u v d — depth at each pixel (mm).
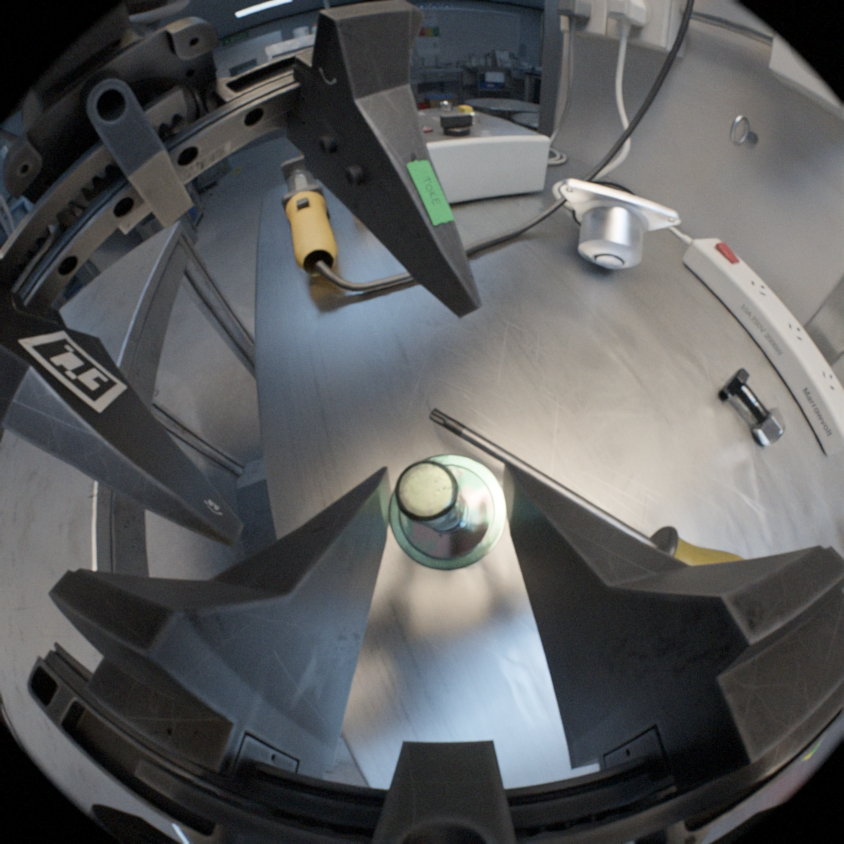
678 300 206
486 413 170
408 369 187
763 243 177
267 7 1394
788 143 85
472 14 1852
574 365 181
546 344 189
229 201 2497
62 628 91
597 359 182
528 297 210
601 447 156
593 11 126
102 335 218
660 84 127
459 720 102
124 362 199
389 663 117
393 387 182
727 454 145
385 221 72
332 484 157
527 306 205
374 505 78
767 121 90
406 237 70
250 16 1489
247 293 1592
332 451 166
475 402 174
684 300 206
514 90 2695
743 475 138
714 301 207
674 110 178
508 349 189
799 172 94
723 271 188
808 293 148
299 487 158
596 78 233
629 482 146
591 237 190
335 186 79
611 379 175
